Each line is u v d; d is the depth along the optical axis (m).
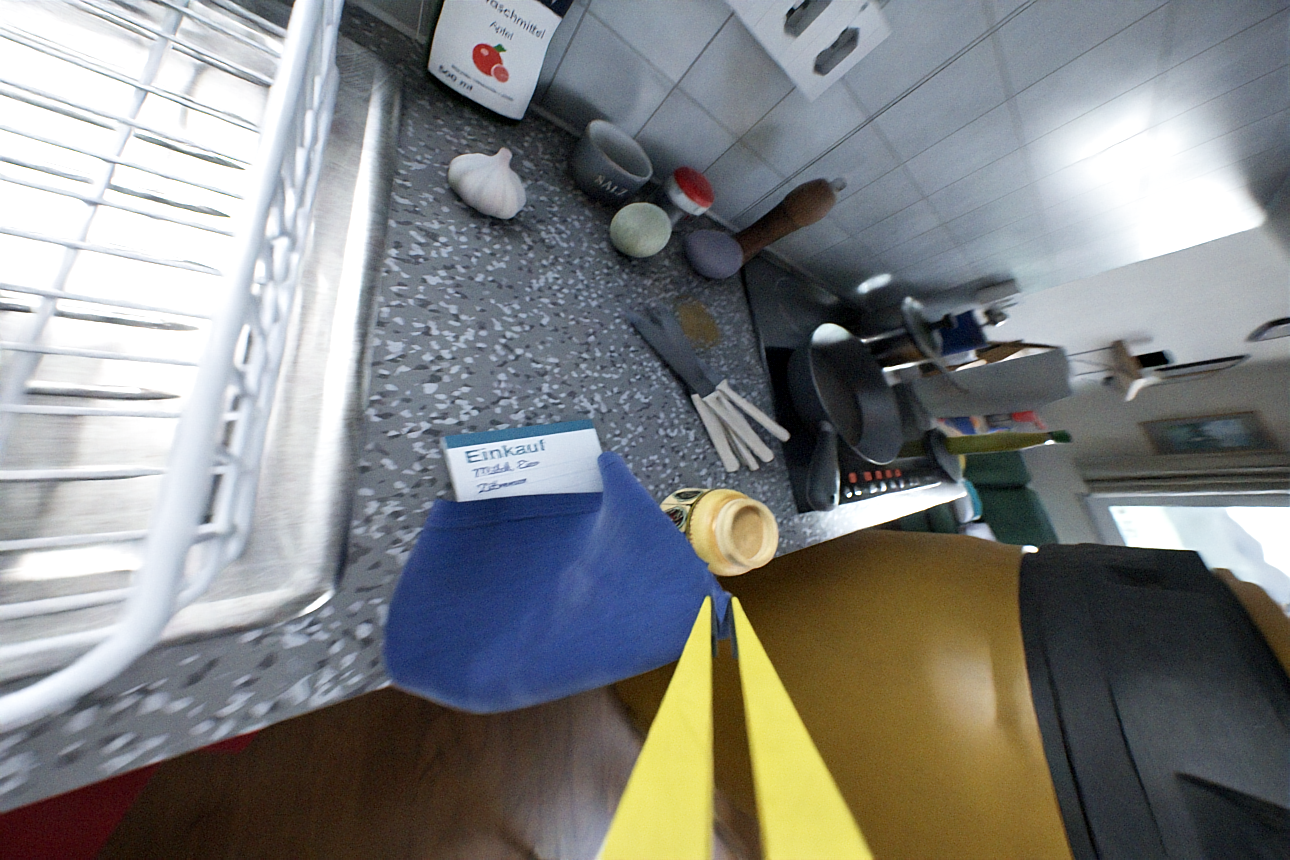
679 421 0.352
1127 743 0.442
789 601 0.838
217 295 0.089
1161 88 0.385
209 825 0.629
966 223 0.584
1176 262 0.765
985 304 0.814
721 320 0.456
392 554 0.189
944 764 0.526
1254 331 1.288
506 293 0.278
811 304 0.647
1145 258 0.729
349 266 0.215
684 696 0.084
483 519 0.202
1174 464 2.126
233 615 0.149
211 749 0.645
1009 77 0.363
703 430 0.370
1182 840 0.383
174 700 0.136
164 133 0.169
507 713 0.936
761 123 0.394
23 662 0.119
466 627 0.185
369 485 0.192
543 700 0.165
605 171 0.342
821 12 0.274
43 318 0.134
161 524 0.073
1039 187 0.516
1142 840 0.401
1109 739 0.452
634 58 0.326
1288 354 1.679
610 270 0.359
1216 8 0.317
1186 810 0.391
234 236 0.094
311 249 0.206
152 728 0.132
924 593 0.702
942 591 0.693
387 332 0.219
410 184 0.258
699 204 0.406
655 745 0.069
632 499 0.203
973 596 0.670
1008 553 0.773
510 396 0.255
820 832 0.053
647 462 0.312
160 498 0.075
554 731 0.988
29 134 0.144
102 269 0.161
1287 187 0.555
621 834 0.053
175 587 0.072
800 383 0.464
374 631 0.176
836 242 0.611
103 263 0.162
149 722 0.132
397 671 0.171
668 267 0.421
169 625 0.138
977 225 0.591
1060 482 2.544
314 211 0.213
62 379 0.146
